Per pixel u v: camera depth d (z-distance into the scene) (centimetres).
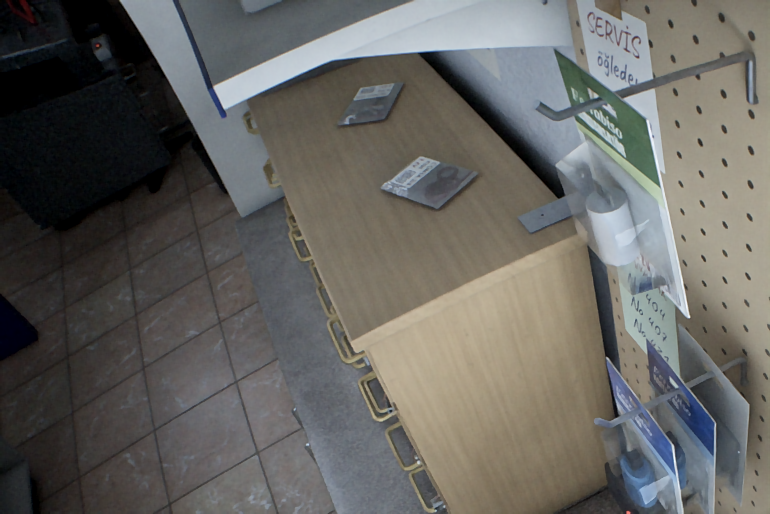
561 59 34.8
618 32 46.4
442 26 51.9
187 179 322.0
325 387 126.9
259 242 148.8
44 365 272.4
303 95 95.1
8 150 279.4
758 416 60.3
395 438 120.2
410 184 78.8
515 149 89.6
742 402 53.7
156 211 312.8
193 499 230.2
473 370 82.0
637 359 81.1
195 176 322.1
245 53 46.2
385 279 73.4
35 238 319.2
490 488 99.5
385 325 70.5
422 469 112.3
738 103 39.6
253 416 243.3
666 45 42.5
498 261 72.8
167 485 234.1
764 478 65.5
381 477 117.1
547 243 73.3
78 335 278.0
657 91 46.9
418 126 86.5
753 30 34.4
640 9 42.4
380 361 74.5
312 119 91.1
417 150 83.8
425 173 79.5
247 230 151.6
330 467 119.0
